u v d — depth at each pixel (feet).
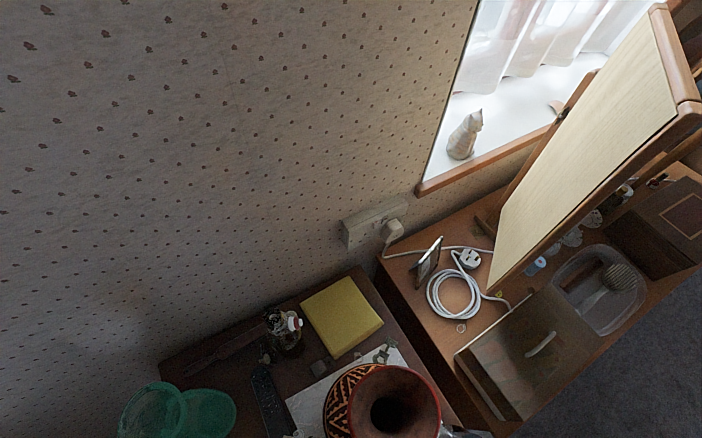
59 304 1.413
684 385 4.547
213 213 1.517
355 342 2.457
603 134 1.309
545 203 1.716
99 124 0.929
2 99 0.774
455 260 2.797
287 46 1.073
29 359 1.610
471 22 1.434
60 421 2.382
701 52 2.330
